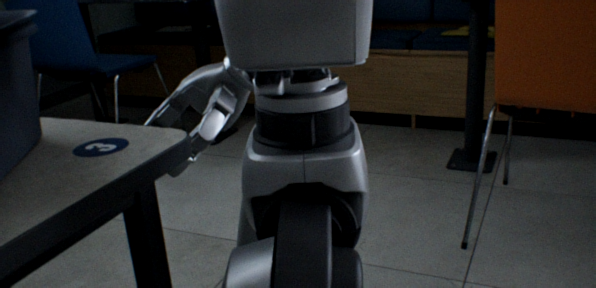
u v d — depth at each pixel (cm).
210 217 204.2
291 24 42.3
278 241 44.2
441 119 274.9
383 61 272.4
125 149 59.1
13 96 55.9
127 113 337.5
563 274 158.5
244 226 65.9
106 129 66.0
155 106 344.6
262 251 44.2
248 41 43.3
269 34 42.9
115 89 240.9
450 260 168.6
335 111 49.4
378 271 165.4
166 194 225.3
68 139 63.4
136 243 64.0
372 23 312.1
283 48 43.6
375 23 311.4
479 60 219.9
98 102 295.5
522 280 157.0
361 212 50.4
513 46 149.5
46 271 176.6
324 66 44.8
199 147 77.5
